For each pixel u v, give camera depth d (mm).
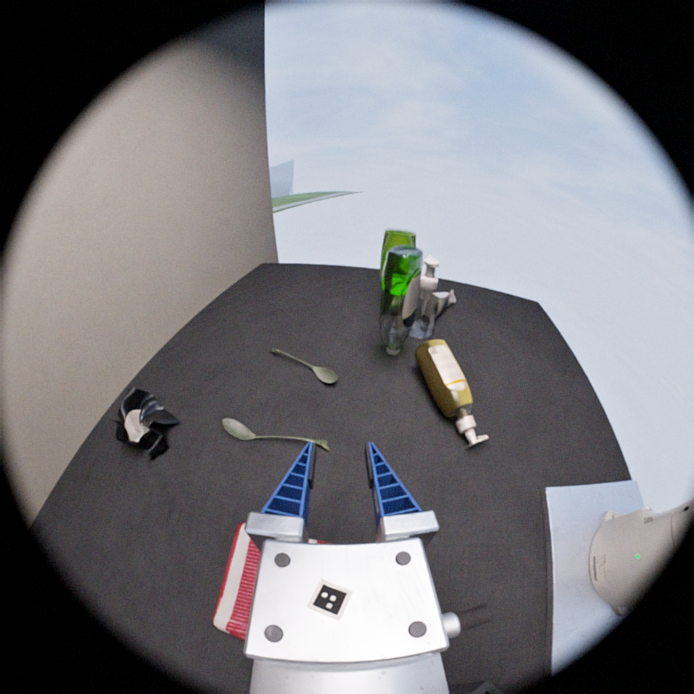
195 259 649
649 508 146
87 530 167
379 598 50
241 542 230
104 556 151
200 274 694
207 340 571
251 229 902
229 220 749
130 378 475
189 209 544
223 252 778
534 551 213
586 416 387
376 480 117
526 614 144
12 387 139
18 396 152
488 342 584
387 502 103
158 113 266
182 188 481
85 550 141
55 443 231
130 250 394
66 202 178
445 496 303
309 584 54
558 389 455
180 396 425
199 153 472
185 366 494
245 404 424
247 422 395
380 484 123
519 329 643
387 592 52
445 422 405
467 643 133
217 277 787
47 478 192
